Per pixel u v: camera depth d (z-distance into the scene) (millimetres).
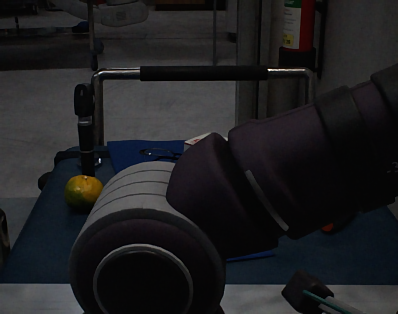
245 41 2482
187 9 8583
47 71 5142
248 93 2563
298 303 419
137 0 6345
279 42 2498
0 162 3218
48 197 985
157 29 7087
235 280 752
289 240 845
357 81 1685
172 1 8473
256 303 677
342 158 242
